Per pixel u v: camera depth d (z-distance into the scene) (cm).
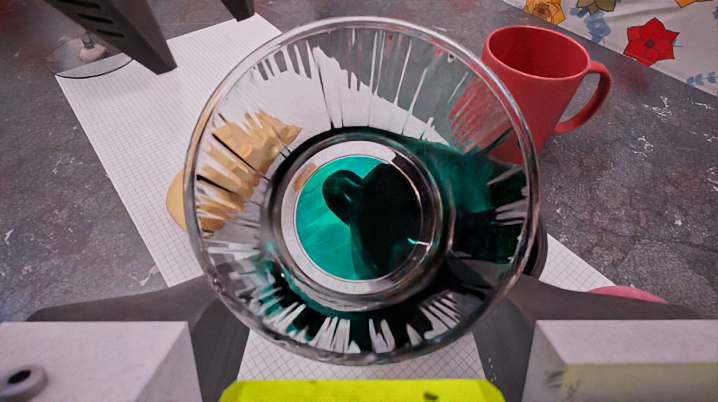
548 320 7.8
